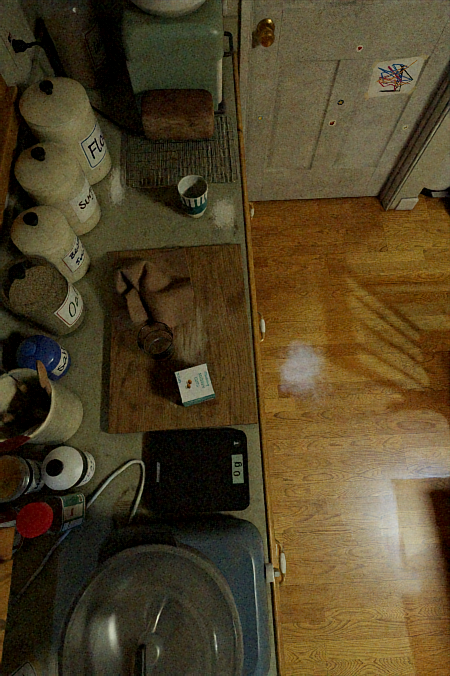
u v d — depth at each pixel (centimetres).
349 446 174.5
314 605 154.1
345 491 168.2
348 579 157.0
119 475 85.1
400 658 148.0
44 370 64.3
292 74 149.5
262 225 214.6
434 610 153.2
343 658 148.2
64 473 74.6
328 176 202.7
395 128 175.4
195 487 82.4
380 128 175.6
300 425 177.8
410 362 187.4
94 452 86.8
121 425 86.8
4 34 99.2
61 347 89.9
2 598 34.5
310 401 181.5
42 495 83.9
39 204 93.7
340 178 204.6
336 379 184.9
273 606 76.6
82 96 93.9
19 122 97.1
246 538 71.7
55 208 89.4
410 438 175.4
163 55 101.6
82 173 94.4
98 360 94.0
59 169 88.6
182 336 93.8
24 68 110.0
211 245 104.6
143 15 97.0
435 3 128.0
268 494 83.7
